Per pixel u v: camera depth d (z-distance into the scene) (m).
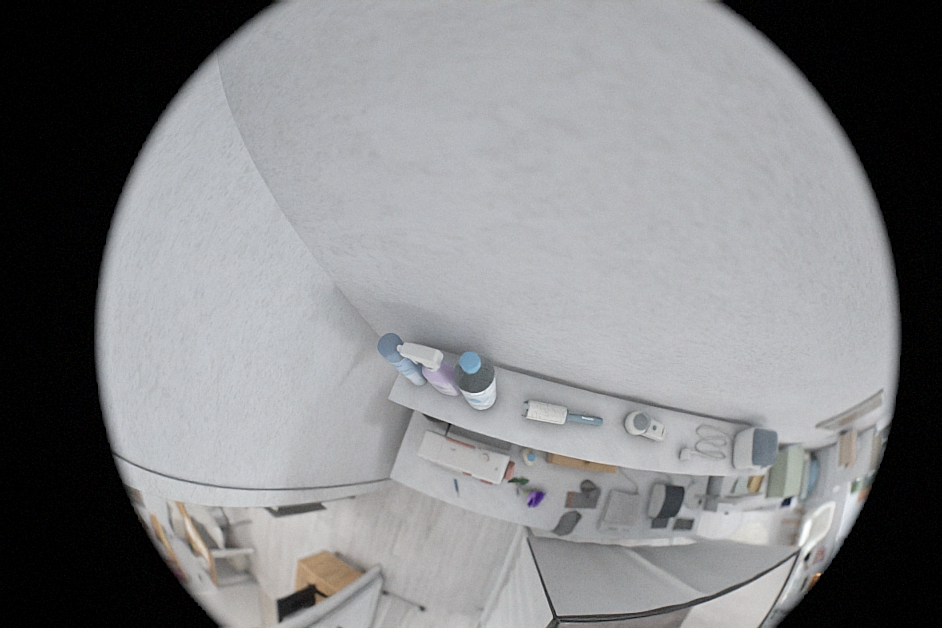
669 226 0.212
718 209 0.164
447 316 0.572
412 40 0.098
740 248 0.183
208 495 0.188
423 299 0.532
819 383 0.246
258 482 0.369
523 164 0.213
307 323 0.534
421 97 0.160
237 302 0.312
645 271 0.281
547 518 0.918
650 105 0.115
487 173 0.233
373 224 0.351
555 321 0.455
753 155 0.094
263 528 1.200
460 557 1.348
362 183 0.276
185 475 0.142
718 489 0.812
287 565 1.054
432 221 0.319
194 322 0.211
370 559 1.277
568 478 1.002
